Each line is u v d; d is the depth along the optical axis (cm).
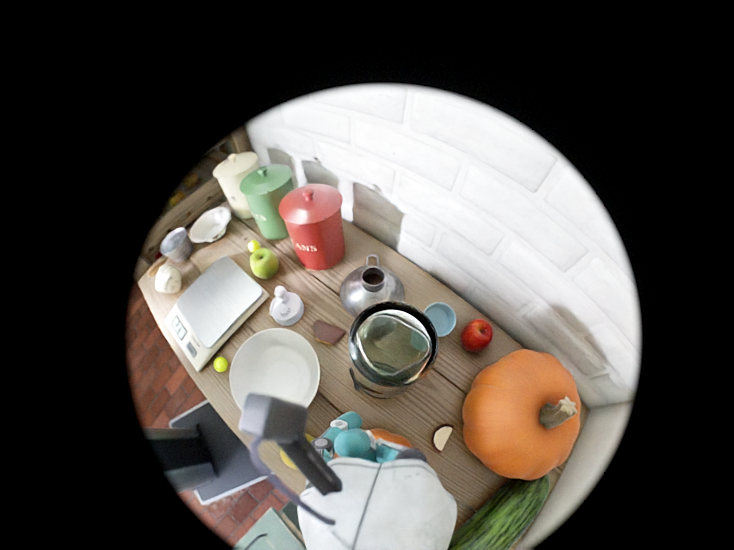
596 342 33.8
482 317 51.2
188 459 75.7
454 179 31.3
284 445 9.1
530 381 31.5
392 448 14.2
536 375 31.8
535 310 40.3
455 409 44.3
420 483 10.2
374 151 35.2
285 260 52.3
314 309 48.8
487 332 43.8
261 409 8.1
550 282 33.5
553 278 32.5
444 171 31.0
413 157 32.1
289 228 40.5
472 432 34.9
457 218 37.1
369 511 8.9
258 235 54.5
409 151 31.5
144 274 48.8
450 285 52.8
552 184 22.0
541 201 25.0
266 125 42.7
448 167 30.0
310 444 9.6
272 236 53.1
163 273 43.2
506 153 22.7
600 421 40.3
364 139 34.0
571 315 34.6
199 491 84.8
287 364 43.8
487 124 21.0
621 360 31.3
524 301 40.7
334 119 32.9
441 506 9.9
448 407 44.3
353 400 43.5
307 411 10.1
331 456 17.9
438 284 53.0
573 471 38.3
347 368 45.4
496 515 31.4
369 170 39.8
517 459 29.2
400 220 46.5
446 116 23.1
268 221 48.0
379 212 48.5
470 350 45.9
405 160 33.5
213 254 51.9
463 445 42.1
